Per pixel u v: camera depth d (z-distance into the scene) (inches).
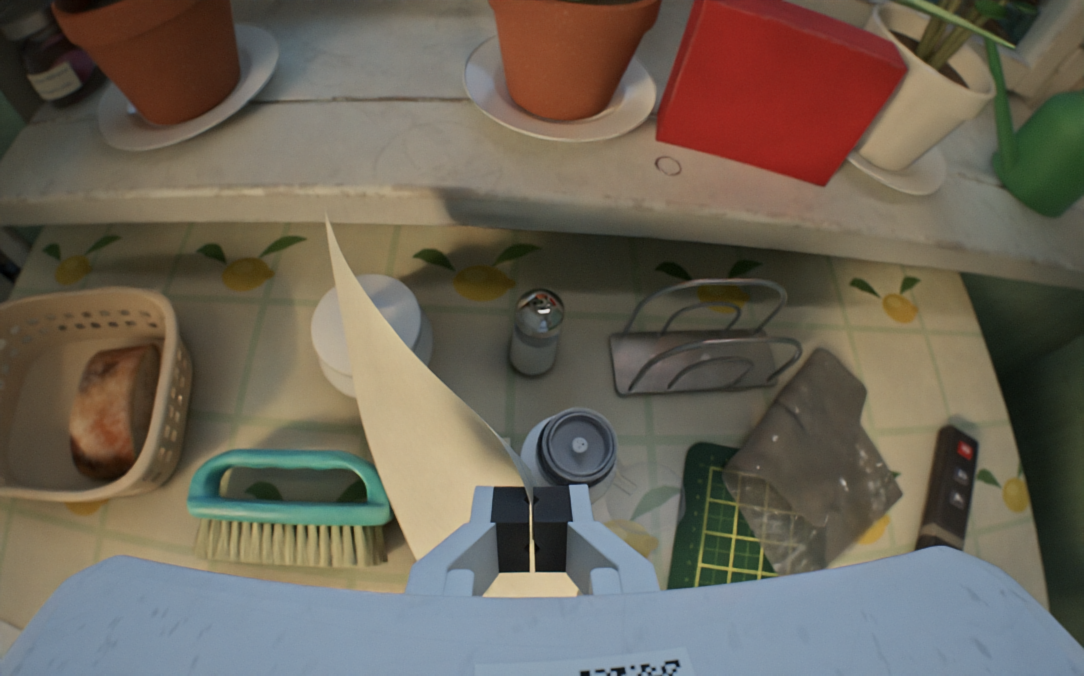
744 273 18.83
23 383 13.35
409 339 13.30
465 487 7.82
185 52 11.45
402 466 9.64
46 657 2.18
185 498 12.99
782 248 15.22
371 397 9.70
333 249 9.49
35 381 13.63
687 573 13.56
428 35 16.56
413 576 3.85
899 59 10.79
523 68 13.01
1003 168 16.53
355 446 14.47
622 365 16.39
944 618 2.75
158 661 2.43
